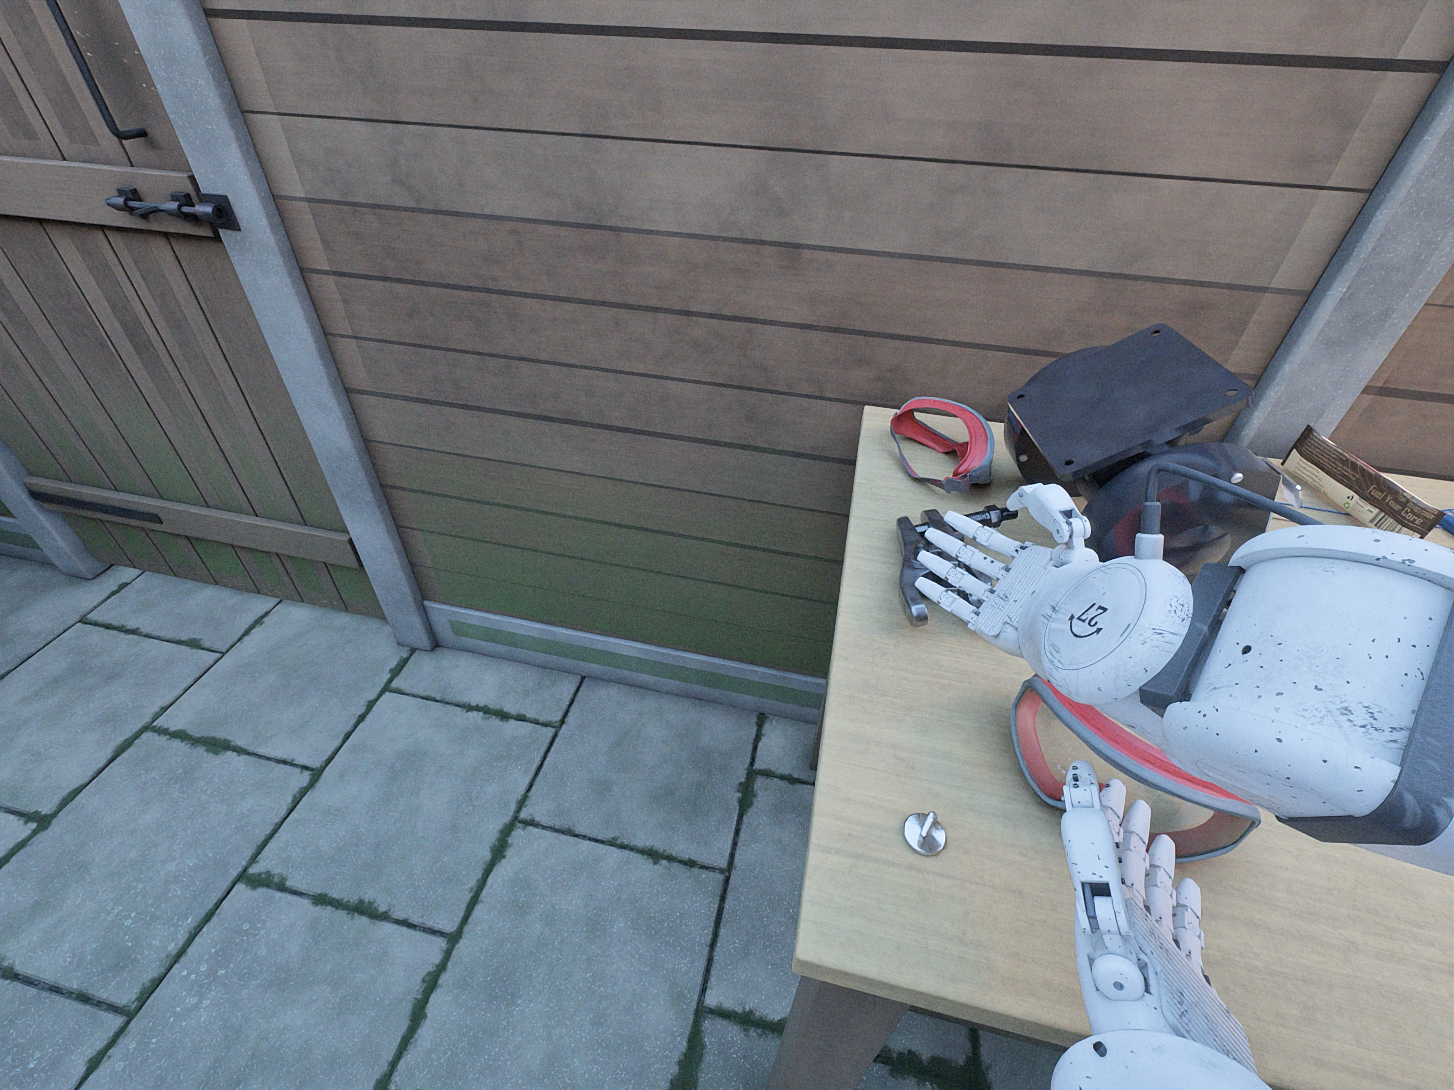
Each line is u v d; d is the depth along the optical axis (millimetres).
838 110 784
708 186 868
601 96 831
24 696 1533
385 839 1299
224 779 1387
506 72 838
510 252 987
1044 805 495
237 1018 1069
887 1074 1035
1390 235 715
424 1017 1076
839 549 1199
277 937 1161
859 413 1022
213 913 1187
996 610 459
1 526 1801
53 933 1157
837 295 918
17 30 947
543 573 1425
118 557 1779
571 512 1293
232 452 1409
